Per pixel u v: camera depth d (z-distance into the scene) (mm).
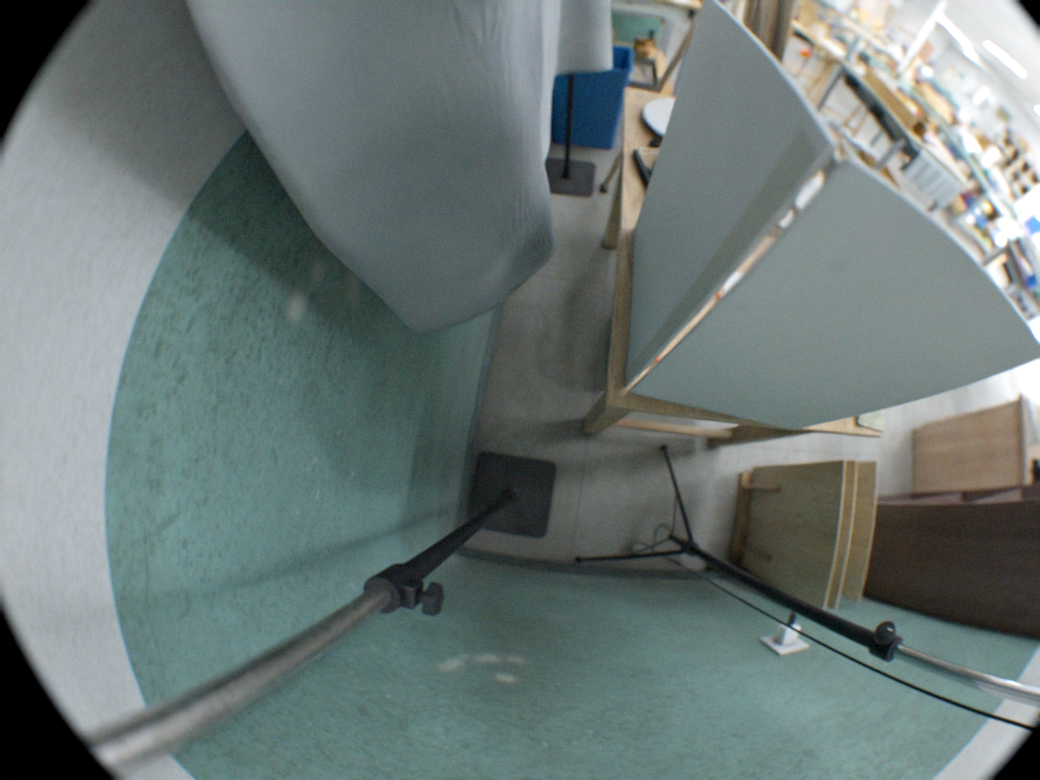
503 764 190
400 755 169
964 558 282
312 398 327
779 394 331
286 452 284
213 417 186
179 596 115
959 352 129
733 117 157
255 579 214
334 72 115
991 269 1631
